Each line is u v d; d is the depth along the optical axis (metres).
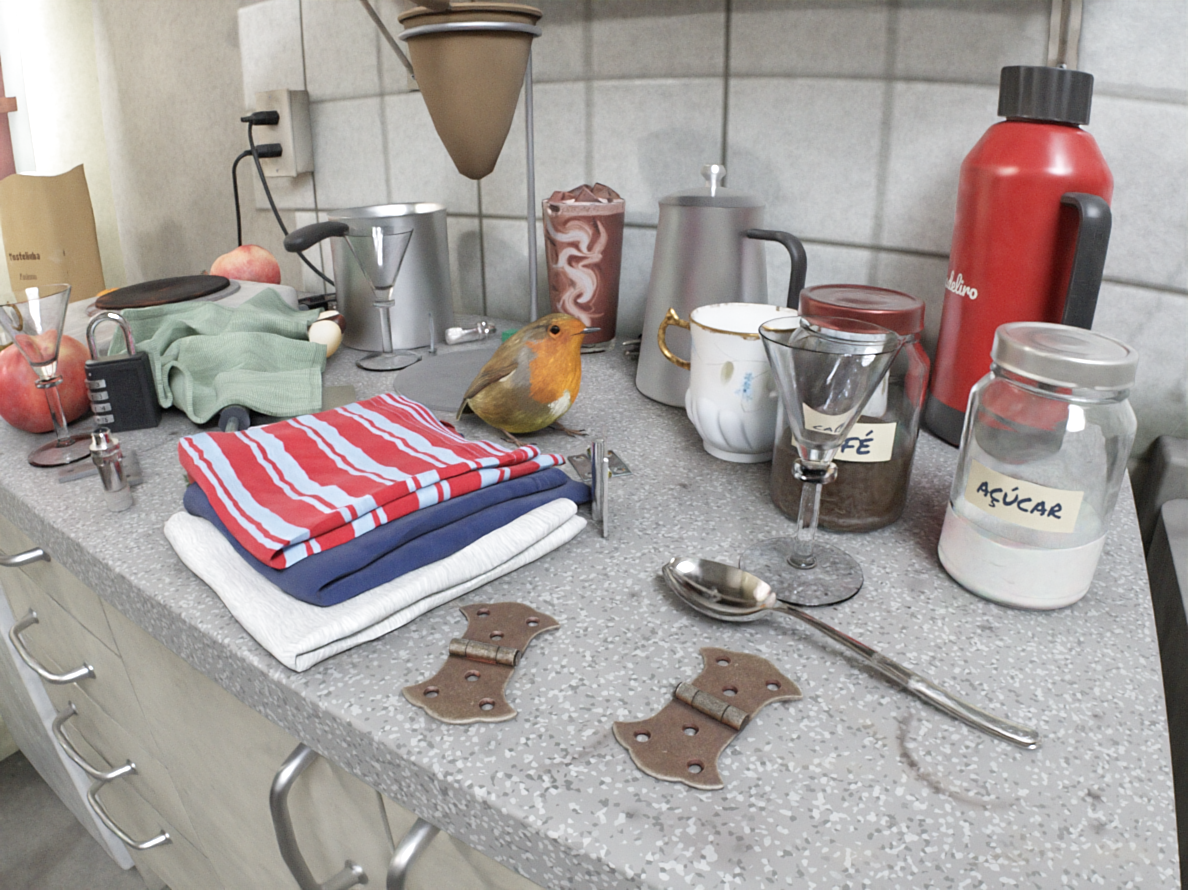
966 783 0.254
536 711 0.299
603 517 0.443
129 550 0.408
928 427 0.572
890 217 0.627
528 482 0.435
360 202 0.956
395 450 0.468
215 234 1.156
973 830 0.234
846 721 0.288
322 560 0.356
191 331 0.667
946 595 0.366
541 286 0.851
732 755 0.275
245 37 0.968
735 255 0.569
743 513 0.450
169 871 0.866
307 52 0.915
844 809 0.248
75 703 0.781
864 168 0.624
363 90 0.888
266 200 1.058
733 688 0.307
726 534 0.428
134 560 0.399
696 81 0.674
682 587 0.370
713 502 0.463
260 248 0.966
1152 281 0.527
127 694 0.615
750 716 0.290
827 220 0.658
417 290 0.757
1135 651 0.313
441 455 0.458
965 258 0.495
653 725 0.287
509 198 0.831
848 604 0.362
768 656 0.328
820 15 0.594
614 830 0.244
